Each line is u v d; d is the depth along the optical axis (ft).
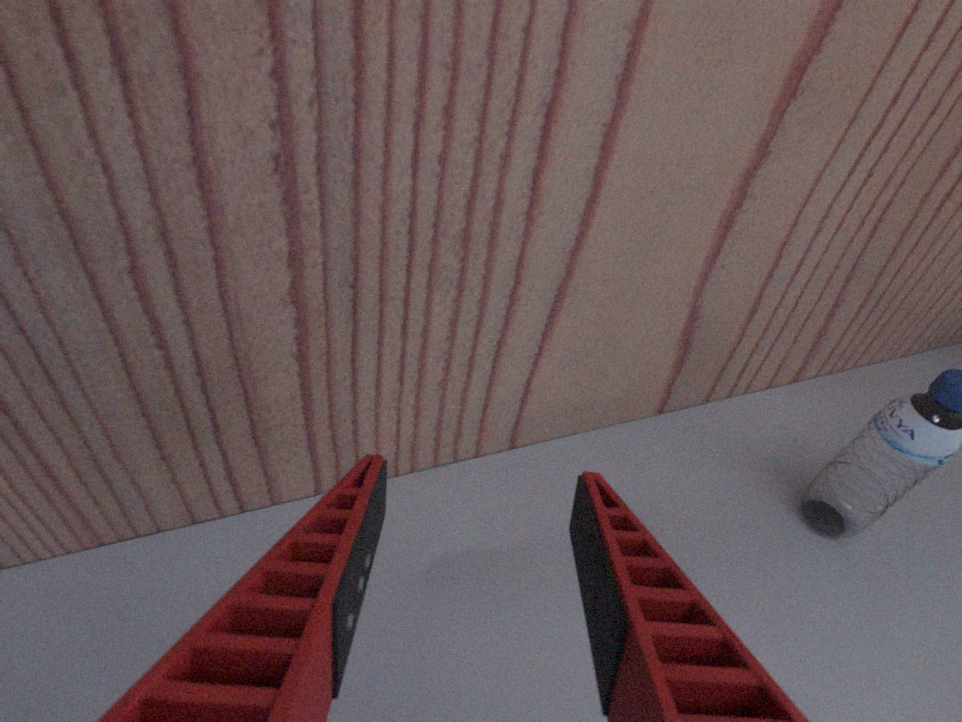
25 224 0.924
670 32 1.099
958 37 1.380
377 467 0.423
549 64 1.056
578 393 1.872
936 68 1.427
